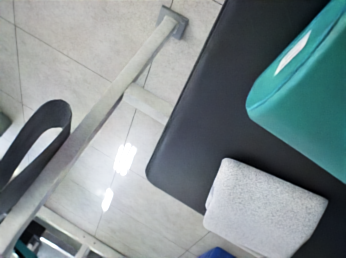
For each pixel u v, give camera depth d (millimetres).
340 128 341
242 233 689
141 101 1062
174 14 1213
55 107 978
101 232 3180
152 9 1254
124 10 1312
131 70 1102
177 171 733
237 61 479
